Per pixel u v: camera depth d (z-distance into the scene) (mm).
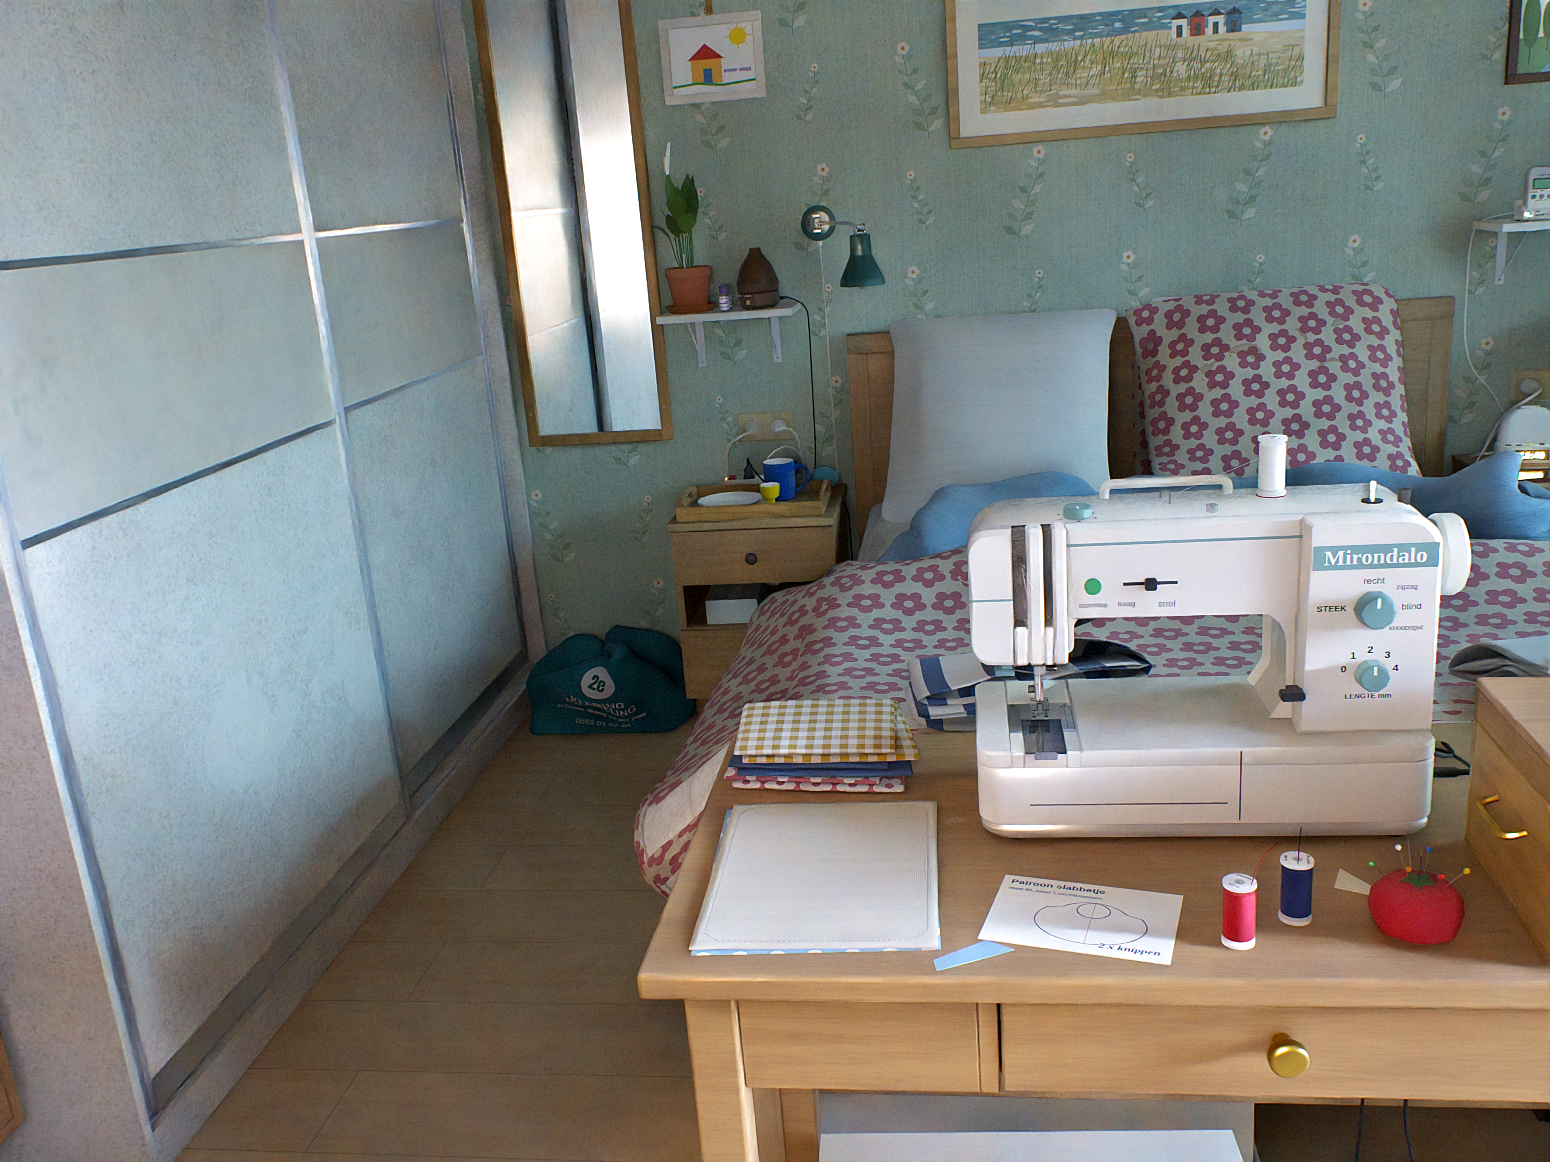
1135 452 3327
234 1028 2186
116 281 1960
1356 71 3122
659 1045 2186
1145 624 2210
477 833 2981
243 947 2232
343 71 2798
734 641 3331
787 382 3512
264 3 2407
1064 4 3154
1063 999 1013
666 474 3629
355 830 2646
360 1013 2341
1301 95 3144
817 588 2427
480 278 3513
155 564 2029
